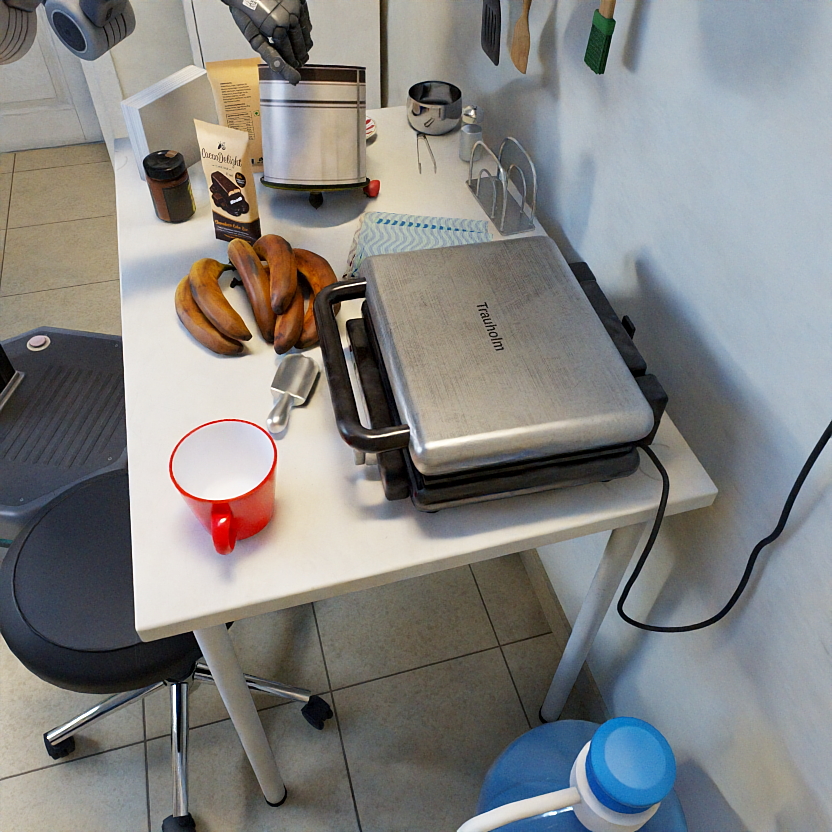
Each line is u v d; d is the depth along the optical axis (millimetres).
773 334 721
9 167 2560
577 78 993
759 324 738
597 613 1050
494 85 1271
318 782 1302
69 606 968
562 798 797
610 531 1164
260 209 1127
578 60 981
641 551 1076
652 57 824
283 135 1027
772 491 768
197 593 710
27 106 2533
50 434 1475
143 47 2248
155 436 834
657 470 820
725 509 854
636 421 715
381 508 778
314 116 1011
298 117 1012
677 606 1005
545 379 742
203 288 911
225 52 1787
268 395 879
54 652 938
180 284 963
